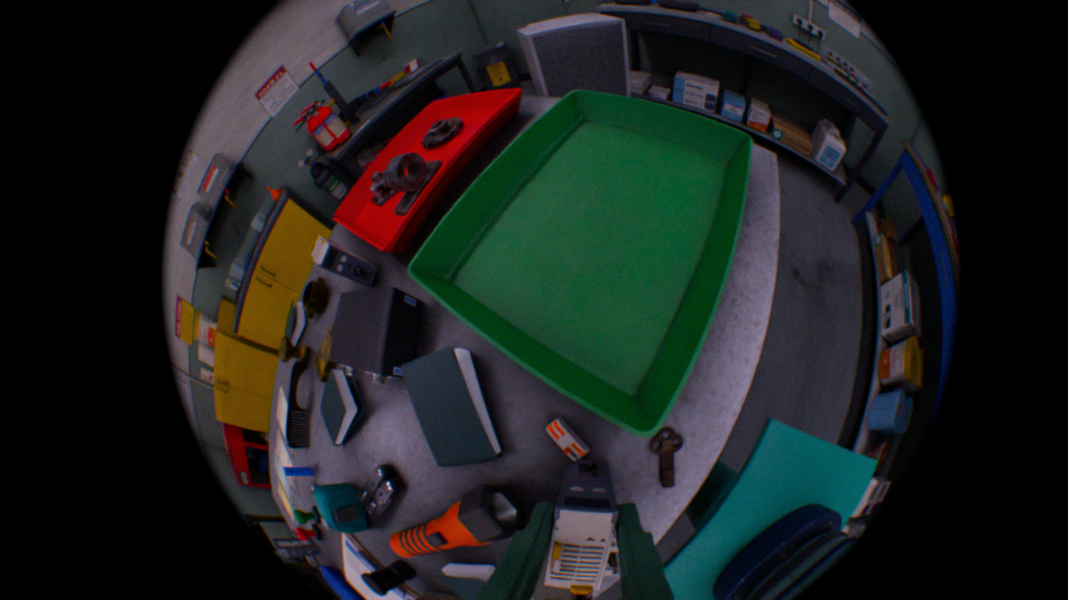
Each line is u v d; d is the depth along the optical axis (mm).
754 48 603
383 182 335
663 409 136
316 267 362
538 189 281
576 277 228
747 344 174
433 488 170
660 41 1254
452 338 232
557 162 295
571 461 160
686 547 120
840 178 833
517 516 141
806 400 673
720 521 125
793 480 116
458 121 386
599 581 59
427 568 116
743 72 1091
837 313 761
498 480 169
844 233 888
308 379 255
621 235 235
